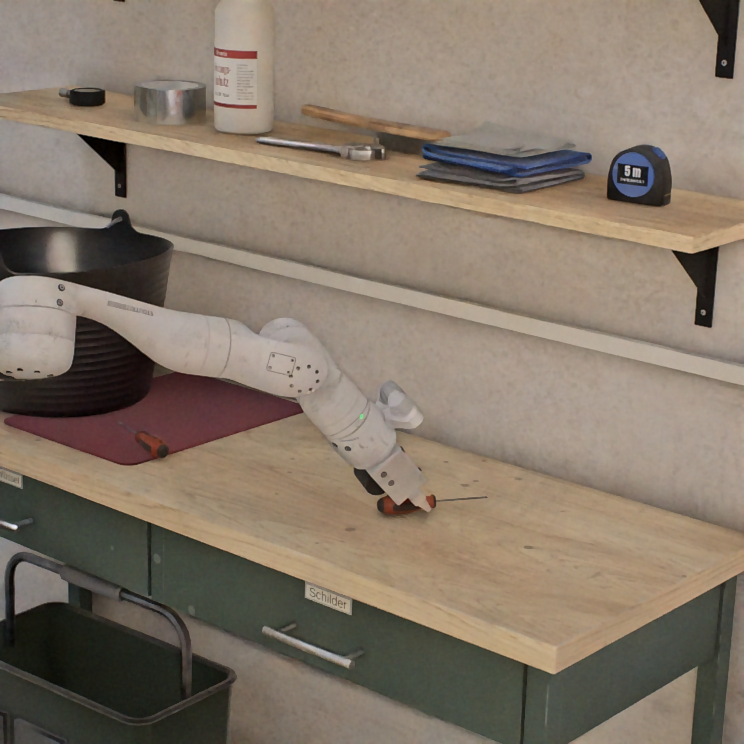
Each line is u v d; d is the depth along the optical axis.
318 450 2.619
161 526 2.414
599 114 2.386
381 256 2.677
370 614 2.221
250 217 2.834
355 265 2.713
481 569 2.222
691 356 2.348
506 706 2.109
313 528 2.333
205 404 2.796
